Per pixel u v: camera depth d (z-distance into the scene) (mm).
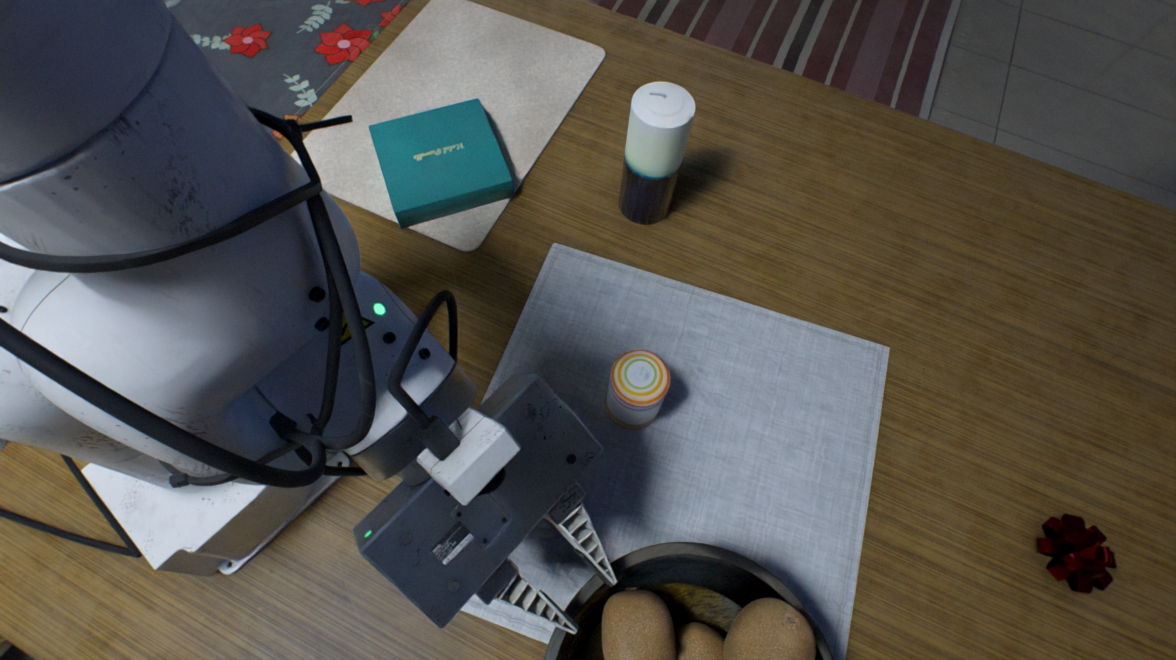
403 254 625
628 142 567
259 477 167
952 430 560
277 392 288
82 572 484
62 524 500
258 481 168
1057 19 2001
